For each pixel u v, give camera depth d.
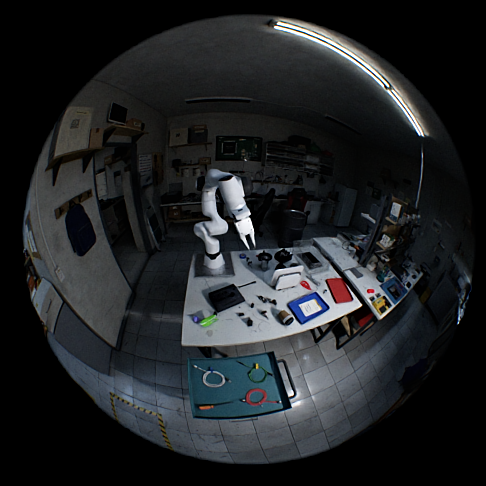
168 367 0.915
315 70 0.628
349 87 0.696
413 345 0.624
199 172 3.281
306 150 3.148
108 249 1.167
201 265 1.208
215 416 0.270
